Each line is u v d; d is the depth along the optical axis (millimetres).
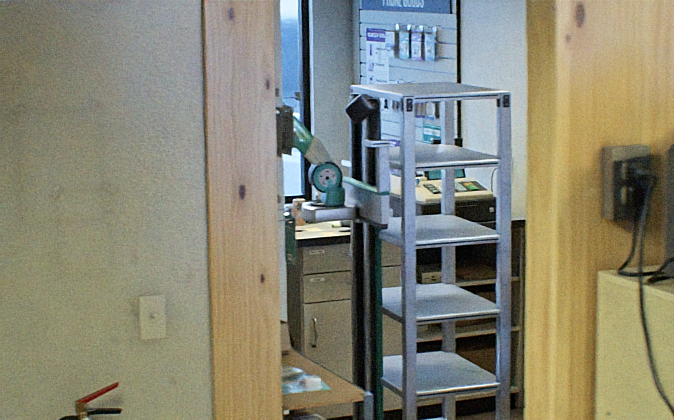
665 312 2375
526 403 2652
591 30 2502
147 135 4070
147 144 4073
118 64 4015
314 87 9143
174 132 4098
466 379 5612
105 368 4107
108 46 3999
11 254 3970
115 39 4003
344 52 9187
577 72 2502
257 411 4272
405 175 5325
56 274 4023
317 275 7088
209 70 4093
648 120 2567
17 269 3981
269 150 4187
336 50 9166
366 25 8956
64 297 4039
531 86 2562
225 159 4142
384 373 5718
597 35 2508
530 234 2601
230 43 4105
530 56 2558
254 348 4244
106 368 4108
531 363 2627
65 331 4052
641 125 2563
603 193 2543
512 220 7410
